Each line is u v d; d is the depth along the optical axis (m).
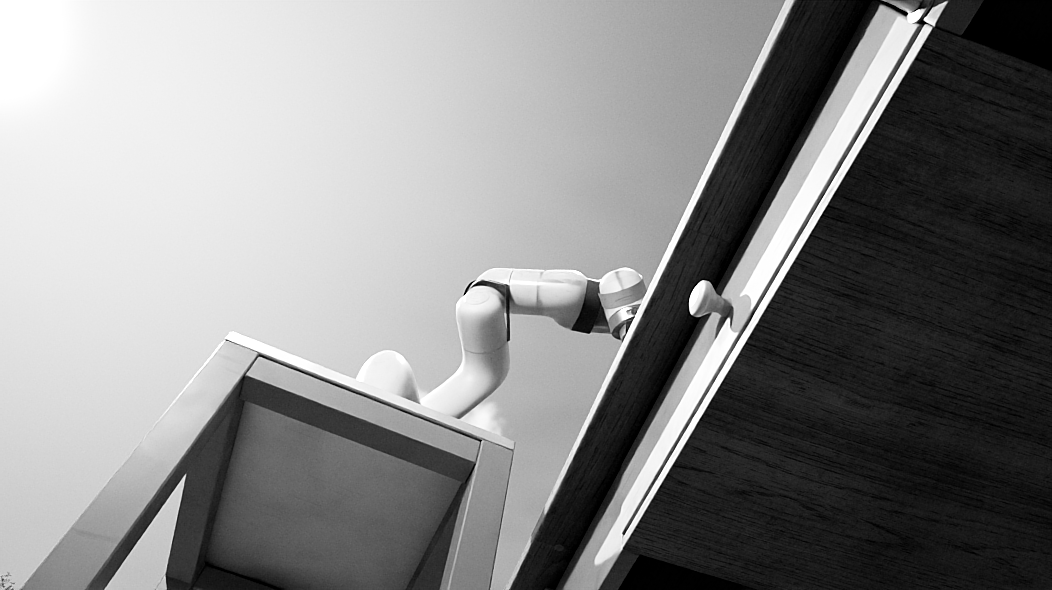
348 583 0.900
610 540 0.758
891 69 0.466
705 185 0.626
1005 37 0.540
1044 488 0.618
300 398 0.695
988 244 0.505
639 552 0.710
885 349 0.559
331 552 0.871
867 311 0.542
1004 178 0.479
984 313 0.534
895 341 0.554
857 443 0.611
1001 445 0.597
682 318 0.698
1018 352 0.549
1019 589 0.687
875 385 0.577
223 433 0.730
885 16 0.499
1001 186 0.482
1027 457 0.601
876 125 0.469
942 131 0.467
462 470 0.726
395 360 1.031
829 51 0.557
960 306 0.533
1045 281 0.516
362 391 0.731
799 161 0.570
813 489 0.644
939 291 0.528
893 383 0.575
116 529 0.521
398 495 0.806
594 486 0.831
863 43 0.521
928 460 0.613
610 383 0.751
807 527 0.670
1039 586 0.682
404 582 0.888
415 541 0.845
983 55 0.440
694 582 0.904
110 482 0.547
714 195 0.628
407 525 0.831
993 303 0.529
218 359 0.686
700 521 0.679
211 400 0.645
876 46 0.498
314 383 0.715
